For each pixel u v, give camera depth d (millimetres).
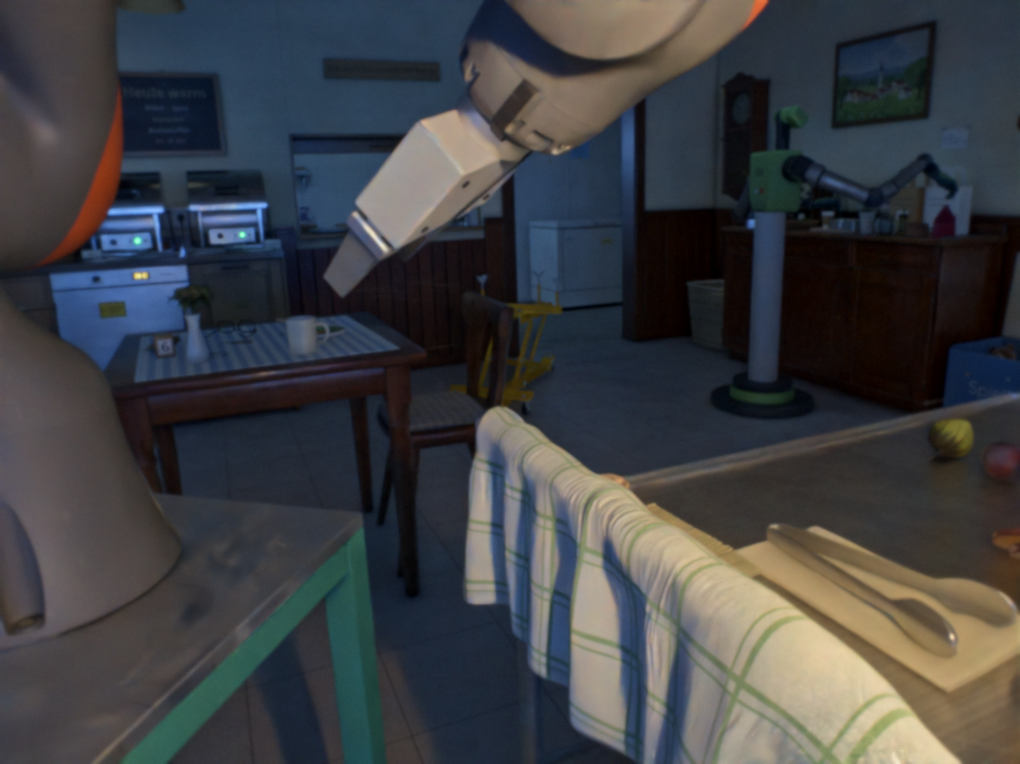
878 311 3715
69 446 573
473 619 2007
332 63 4273
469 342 2544
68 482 570
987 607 493
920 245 3440
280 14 4121
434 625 1983
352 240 484
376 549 2422
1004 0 3406
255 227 3919
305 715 1643
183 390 1700
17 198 526
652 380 4446
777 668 310
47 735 447
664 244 5482
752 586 351
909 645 478
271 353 1972
